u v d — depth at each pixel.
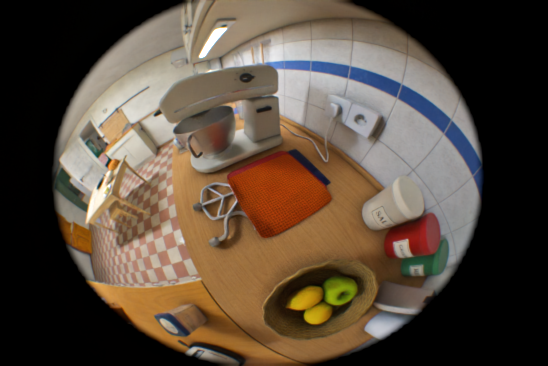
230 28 0.130
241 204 0.306
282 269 0.211
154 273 0.661
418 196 0.131
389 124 0.190
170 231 1.054
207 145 0.299
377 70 0.112
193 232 0.269
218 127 0.274
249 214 0.282
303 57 0.244
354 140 0.328
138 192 1.421
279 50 0.276
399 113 0.145
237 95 0.250
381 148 0.251
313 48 0.185
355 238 0.233
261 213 0.292
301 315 0.116
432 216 0.091
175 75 1.203
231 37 0.225
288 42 0.214
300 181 0.343
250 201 0.315
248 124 0.405
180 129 0.323
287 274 0.202
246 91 0.250
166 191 1.410
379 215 0.200
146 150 1.735
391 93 0.130
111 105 0.625
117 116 0.908
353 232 0.244
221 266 0.216
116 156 1.244
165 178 1.568
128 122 1.218
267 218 0.283
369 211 0.239
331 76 0.237
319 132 0.451
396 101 0.132
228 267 0.215
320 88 0.306
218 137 0.296
